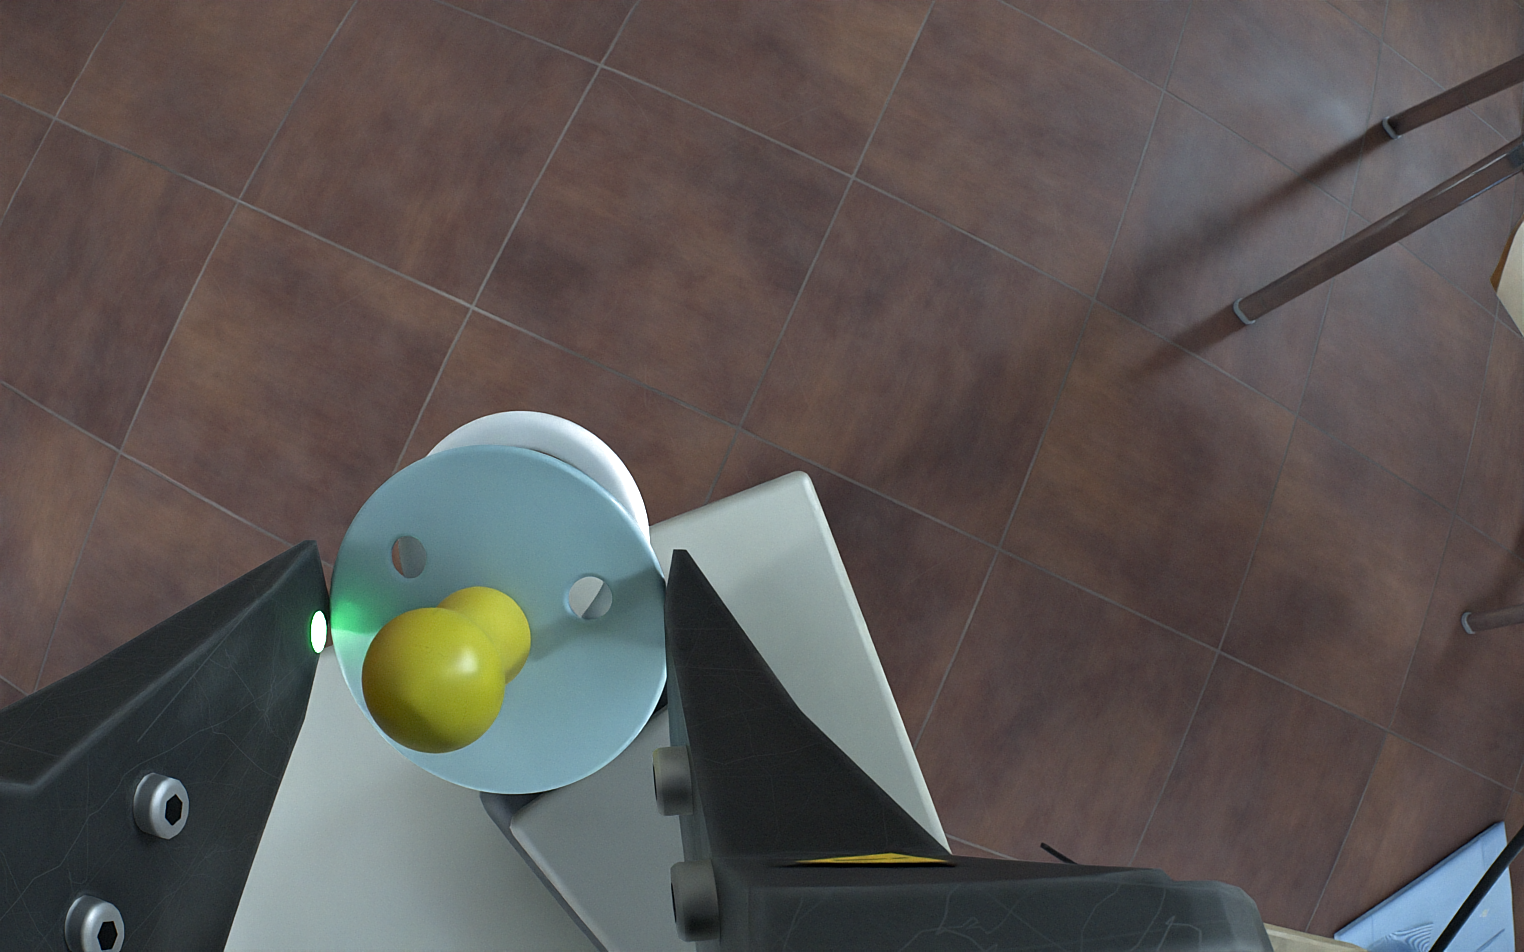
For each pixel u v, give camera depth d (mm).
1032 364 1171
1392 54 1296
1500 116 1321
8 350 1019
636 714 127
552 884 271
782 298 1141
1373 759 1193
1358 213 1256
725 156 1146
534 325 1104
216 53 1080
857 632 332
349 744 309
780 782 80
